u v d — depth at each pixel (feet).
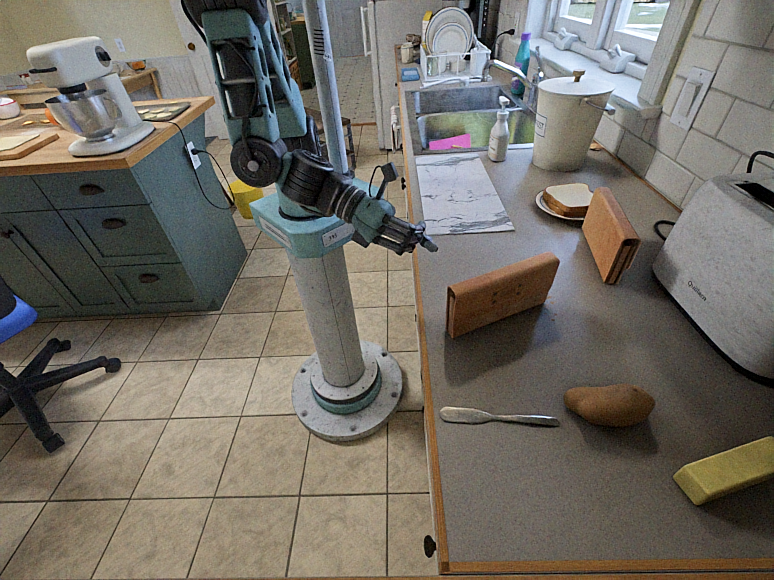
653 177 3.010
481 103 5.950
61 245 5.395
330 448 4.568
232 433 4.809
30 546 3.966
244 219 9.173
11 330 4.358
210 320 6.473
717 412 1.531
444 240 2.631
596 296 2.098
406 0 9.338
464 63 6.382
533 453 1.454
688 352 1.767
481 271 2.337
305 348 5.833
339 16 25.120
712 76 2.389
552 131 3.155
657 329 1.886
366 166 11.190
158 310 6.652
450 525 1.286
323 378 4.820
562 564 1.181
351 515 3.987
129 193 4.807
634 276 2.205
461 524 1.286
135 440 4.827
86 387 5.537
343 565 3.652
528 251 2.465
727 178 1.781
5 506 4.303
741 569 1.144
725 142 2.337
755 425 1.480
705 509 1.271
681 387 1.629
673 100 2.755
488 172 3.438
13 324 4.367
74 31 12.255
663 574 1.146
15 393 4.990
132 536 3.972
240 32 1.590
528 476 1.391
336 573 3.606
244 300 6.819
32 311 4.566
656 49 2.890
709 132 2.452
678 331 1.867
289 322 6.303
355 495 4.140
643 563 1.169
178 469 4.494
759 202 1.594
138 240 5.332
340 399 4.570
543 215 2.797
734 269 1.613
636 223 2.631
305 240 2.941
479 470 1.419
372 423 4.619
